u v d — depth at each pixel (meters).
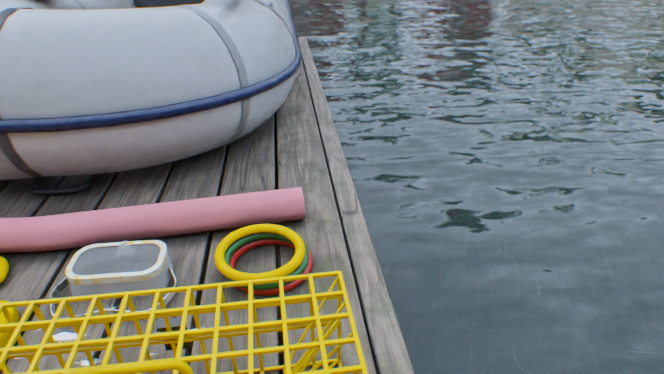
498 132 2.383
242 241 0.770
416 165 2.058
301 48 2.130
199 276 0.737
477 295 1.327
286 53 1.140
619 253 1.489
